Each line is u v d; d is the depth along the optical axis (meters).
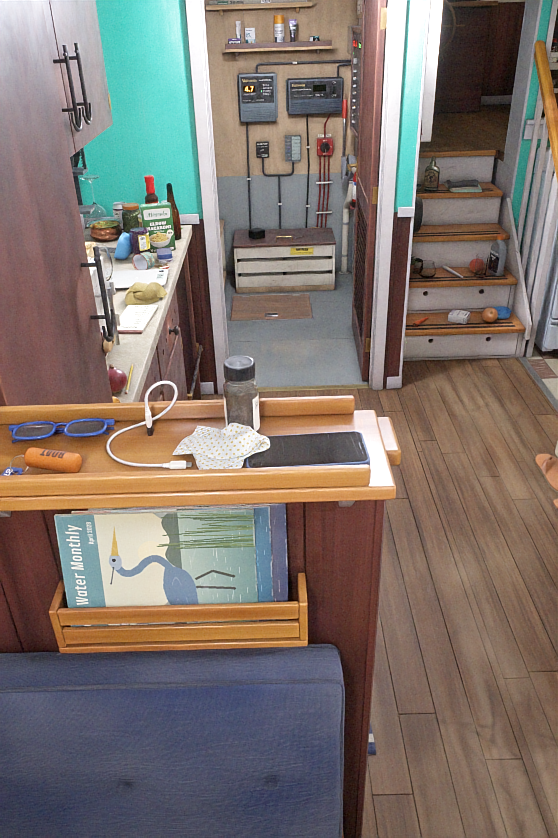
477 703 1.955
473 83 5.417
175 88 2.808
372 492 0.771
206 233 3.112
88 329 1.356
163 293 2.299
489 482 2.846
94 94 2.045
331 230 4.856
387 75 2.802
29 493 0.769
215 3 4.196
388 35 2.726
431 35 2.971
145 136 2.904
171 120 2.872
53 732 1.020
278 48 4.245
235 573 0.943
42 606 1.023
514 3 5.493
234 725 1.017
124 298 2.314
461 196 4.016
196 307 3.315
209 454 0.816
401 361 3.481
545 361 3.778
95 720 1.010
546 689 1.988
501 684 2.007
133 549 0.930
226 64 4.413
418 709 1.944
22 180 1.020
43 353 1.089
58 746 1.032
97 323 1.426
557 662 2.067
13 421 0.904
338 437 0.840
